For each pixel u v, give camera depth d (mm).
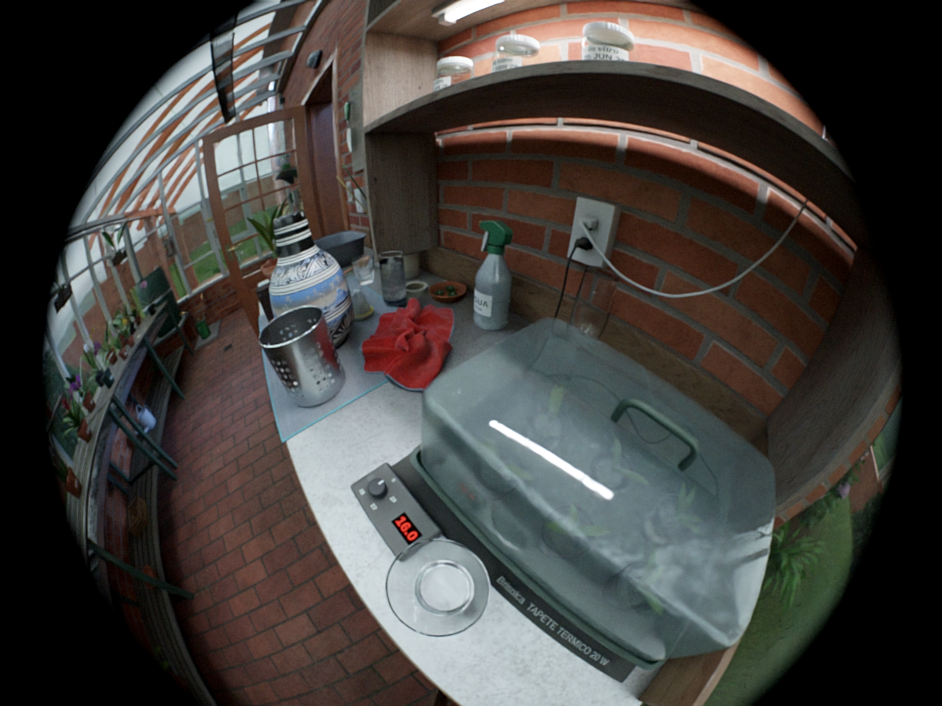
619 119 219
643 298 396
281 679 349
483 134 436
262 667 355
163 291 1419
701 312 317
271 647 466
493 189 513
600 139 288
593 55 117
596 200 358
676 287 335
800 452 132
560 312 534
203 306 2227
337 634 624
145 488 621
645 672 114
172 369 1474
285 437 351
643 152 252
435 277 811
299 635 568
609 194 341
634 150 260
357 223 1162
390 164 497
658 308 380
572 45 172
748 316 249
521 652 167
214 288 2259
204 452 1139
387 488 282
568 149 340
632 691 98
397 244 657
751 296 231
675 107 110
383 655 592
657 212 297
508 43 161
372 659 569
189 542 675
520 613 202
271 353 311
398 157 497
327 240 1004
